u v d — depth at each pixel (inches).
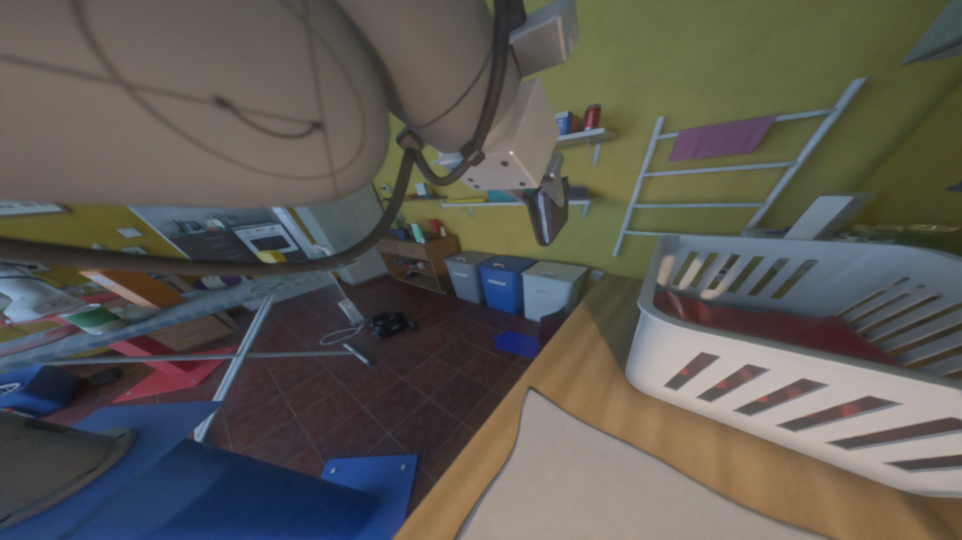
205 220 128.19
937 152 22.87
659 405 13.02
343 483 34.30
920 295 12.55
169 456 13.25
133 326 28.85
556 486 9.96
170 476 13.05
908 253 14.00
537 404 13.66
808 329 15.55
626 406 13.12
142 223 67.01
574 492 9.72
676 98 35.56
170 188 2.09
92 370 65.22
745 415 10.54
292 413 46.77
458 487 10.22
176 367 58.64
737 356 8.70
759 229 35.89
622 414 12.71
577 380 15.07
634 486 9.75
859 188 30.65
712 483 9.65
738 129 31.74
